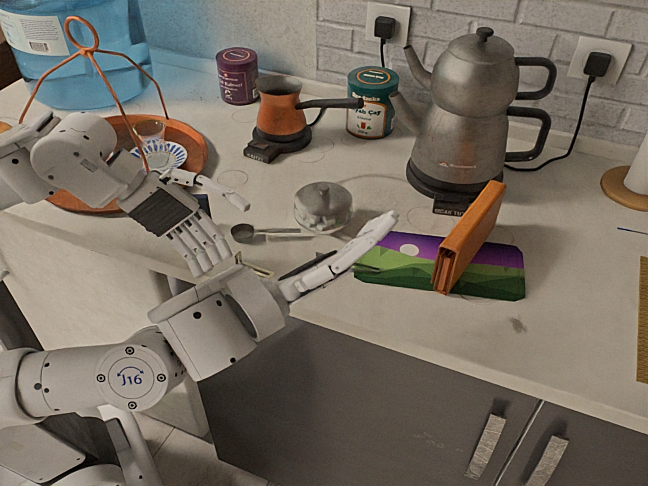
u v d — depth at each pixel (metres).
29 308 1.485
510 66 0.923
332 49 1.268
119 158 0.803
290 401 1.150
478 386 0.873
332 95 1.329
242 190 1.098
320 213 0.959
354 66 1.275
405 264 0.954
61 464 1.065
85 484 1.080
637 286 0.924
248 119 1.277
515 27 1.086
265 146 1.159
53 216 1.044
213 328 0.628
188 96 1.348
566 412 0.832
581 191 1.097
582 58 1.067
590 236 1.008
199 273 0.881
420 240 0.995
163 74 1.424
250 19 1.305
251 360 1.099
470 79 0.916
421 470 1.130
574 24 1.042
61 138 0.742
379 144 1.209
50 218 1.040
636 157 1.051
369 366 0.953
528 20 1.068
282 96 1.104
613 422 0.787
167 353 0.648
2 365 0.650
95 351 0.653
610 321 0.873
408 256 0.968
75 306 1.367
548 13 1.047
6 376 0.643
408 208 1.061
